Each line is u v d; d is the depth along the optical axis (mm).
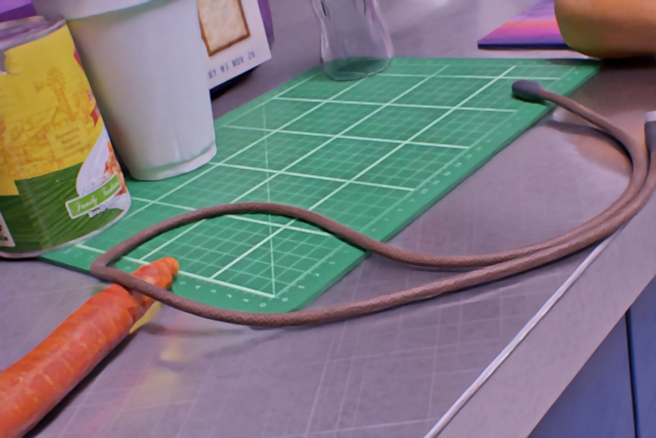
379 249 352
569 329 317
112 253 396
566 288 311
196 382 305
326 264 357
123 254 410
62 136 414
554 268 322
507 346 286
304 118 535
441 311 312
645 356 405
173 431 283
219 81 604
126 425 292
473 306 311
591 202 362
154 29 444
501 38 599
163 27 447
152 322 351
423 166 428
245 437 272
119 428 291
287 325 322
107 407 303
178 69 462
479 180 406
